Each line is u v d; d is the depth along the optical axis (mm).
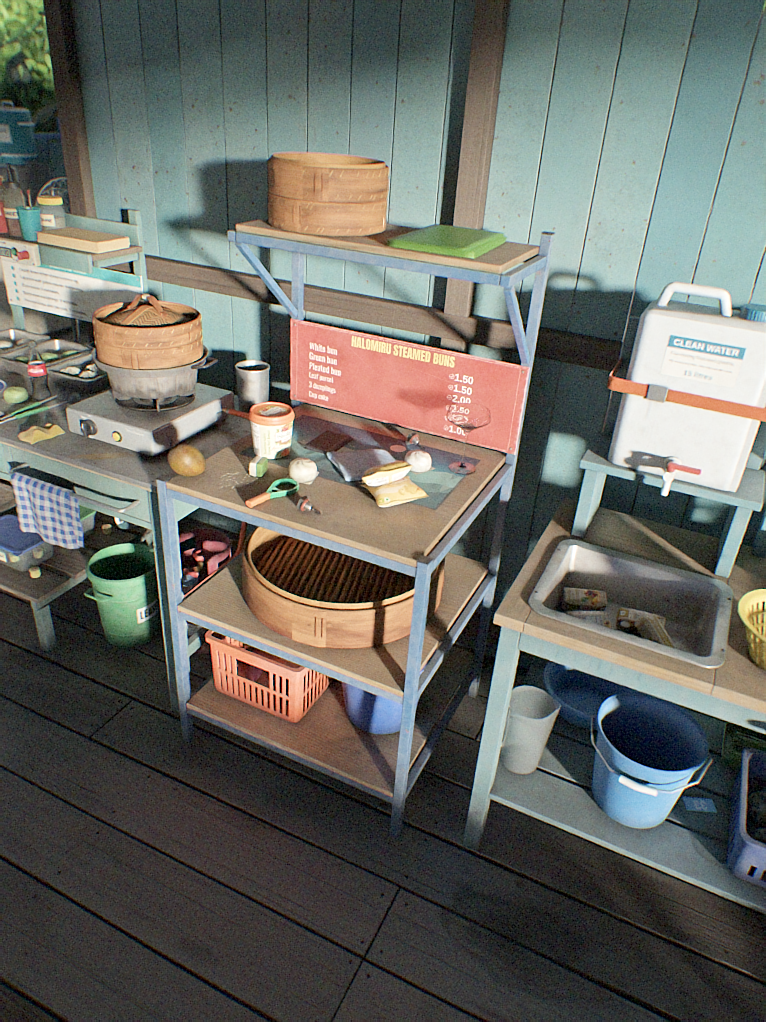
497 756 1777
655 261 1810
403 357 1998
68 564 2501
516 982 1649
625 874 1898
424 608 1576
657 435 1661
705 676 1425
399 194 2012
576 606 1764
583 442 2085
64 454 1971
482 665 2561
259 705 2085
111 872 1810
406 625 1859
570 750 1959
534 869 1894
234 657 2038
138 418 1991
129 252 2288
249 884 1806
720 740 2027
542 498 2214
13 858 1824
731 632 1552
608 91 1702
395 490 1690
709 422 1600
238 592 1993
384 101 1926
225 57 2061
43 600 2387
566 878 1877
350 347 2056
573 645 1503
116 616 2432
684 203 1731
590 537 1855
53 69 2266
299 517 1648
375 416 2116
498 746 1744
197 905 1752
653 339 1578
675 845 1727
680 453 1655
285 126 2070
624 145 1734
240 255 2310
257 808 1996
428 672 1792
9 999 1552
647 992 1648
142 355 1922
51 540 2050
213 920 1724
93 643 2527
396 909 1778
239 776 2083
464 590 2071
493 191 1904
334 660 1783
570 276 1910
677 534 1897
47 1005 1546
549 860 1919
